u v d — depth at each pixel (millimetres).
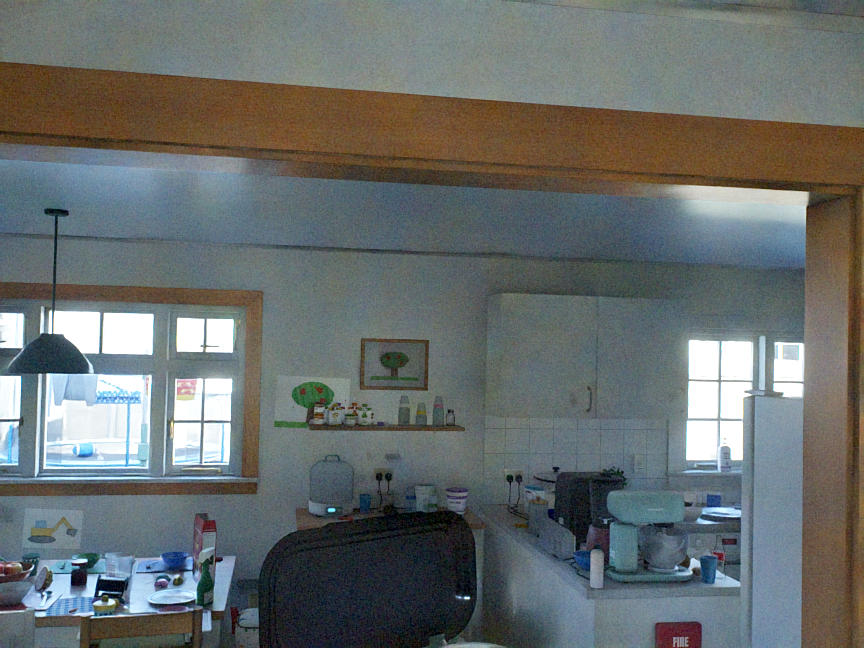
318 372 4876
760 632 2174
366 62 1310
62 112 1214
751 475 2241
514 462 5059
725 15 1411
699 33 1408
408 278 4978
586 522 4015
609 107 1378
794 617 2034
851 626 1433
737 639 3358
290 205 3477
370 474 4916
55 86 1213
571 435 5124
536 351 4761
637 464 5184
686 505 3454
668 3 1386
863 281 1431
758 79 1425
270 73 1284
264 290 4832
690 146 1381
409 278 4979
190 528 4735
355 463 4902
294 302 4860
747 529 2245
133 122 1230
